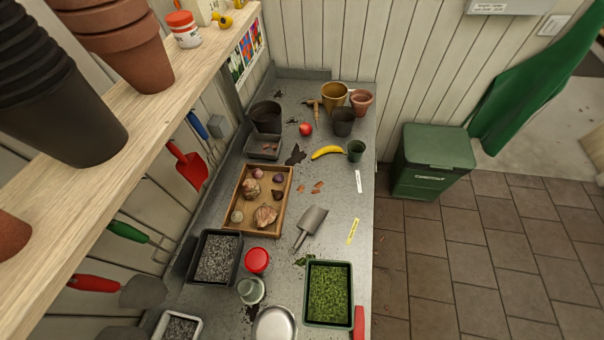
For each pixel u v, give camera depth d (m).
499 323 1.392
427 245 1.680
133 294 0.548
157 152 0.380
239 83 1.103
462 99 1.457
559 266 1.551
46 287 0.252
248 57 1.161
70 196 0.318
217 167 1.013
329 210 0.960
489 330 1.375
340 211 0.955
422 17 1.132
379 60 1.351
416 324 1.413
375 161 1.205
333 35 1.281
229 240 0.843
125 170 0.339
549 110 2.396
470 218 1.779
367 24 1.202
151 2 0.588
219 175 0.970
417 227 1.762
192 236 0.837
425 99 1.504
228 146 1.081
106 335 0.492
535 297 1.458
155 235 0.704
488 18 1.085
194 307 0.782
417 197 1.854
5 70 0.226
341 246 0.872
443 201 1.875
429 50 1.251
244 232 0.896
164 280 0.724
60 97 0.270
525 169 2.003
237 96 1.004
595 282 1.486
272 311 0.719
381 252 1.671
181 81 0.466
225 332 0.736
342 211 0.954
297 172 1.082
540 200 1.830
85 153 0.324
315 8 1.187
